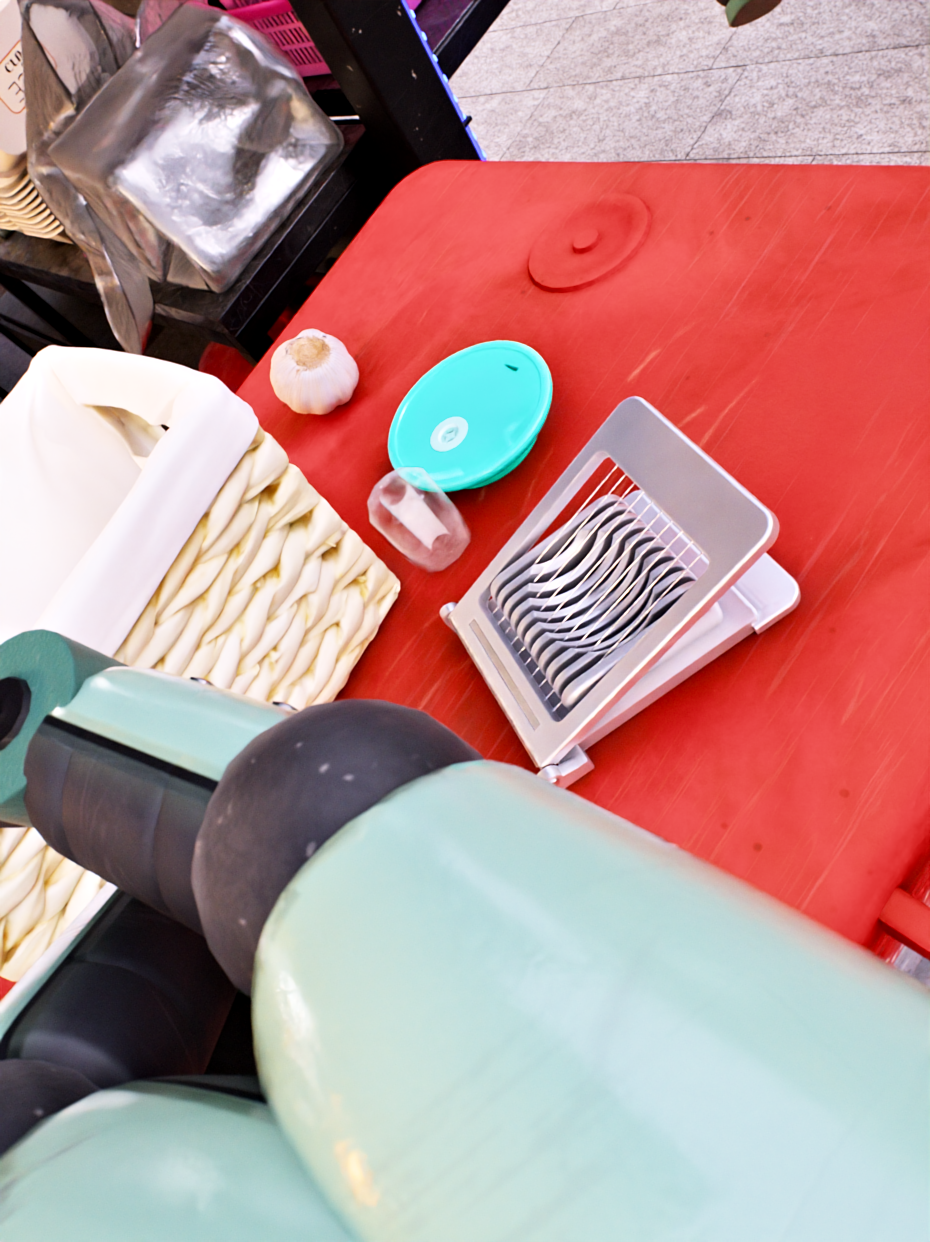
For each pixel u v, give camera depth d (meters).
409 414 0.411
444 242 0.505
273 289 0.679
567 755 0.293
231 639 0.318
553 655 0.296
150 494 0.265
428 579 0.383
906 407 0.301
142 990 0.051
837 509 0.296
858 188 0.359
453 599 0.369
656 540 0.302
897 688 0.259
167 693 0.053
